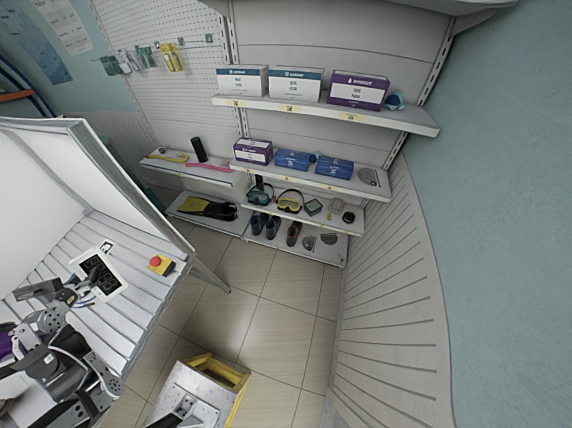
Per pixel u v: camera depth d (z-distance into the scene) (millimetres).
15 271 522
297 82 574
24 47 989
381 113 552
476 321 256
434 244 454
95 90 1170
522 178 227
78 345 270
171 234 563
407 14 446
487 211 302
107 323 507
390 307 587
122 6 624
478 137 354
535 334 158
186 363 664
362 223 1104
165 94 986
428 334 371
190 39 710
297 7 533
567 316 142
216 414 520
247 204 1211
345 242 1405
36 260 603
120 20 681
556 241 161
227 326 1118
